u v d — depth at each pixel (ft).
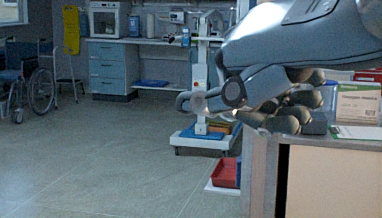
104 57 21.673
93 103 21.892
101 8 21.413
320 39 0.934
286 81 1.042
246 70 1.084
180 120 19.220
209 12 14.491
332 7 0.935
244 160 6.924
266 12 1.114
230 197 11.919
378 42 0.876
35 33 22.618
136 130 17.661
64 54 24.236
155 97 23.444
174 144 14.600
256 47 1.051
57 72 24.543
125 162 14.255
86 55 23.965
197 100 1.197
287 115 1.253
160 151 15.333
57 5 23.758
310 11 0.990
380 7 0.820
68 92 24.221
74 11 23.434
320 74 1.252
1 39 20.164
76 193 11.961
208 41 14.715
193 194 12.052
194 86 13.945
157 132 17.460
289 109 1.291
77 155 14.782
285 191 11.298
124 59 21.535
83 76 24.248
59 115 19.600
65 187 12.317
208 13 14.312
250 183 6.977
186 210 11.142
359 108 7.732
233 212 11.091
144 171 13.558
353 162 6.767
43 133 17.030
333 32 0.913
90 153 14.994
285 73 1.033
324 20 0.934
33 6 22.296
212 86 20.781
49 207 11.145
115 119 19.159
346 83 7.737
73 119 19.021
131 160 14.438
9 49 19.520
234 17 21.831
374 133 7.145
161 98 23.274
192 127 16.642
